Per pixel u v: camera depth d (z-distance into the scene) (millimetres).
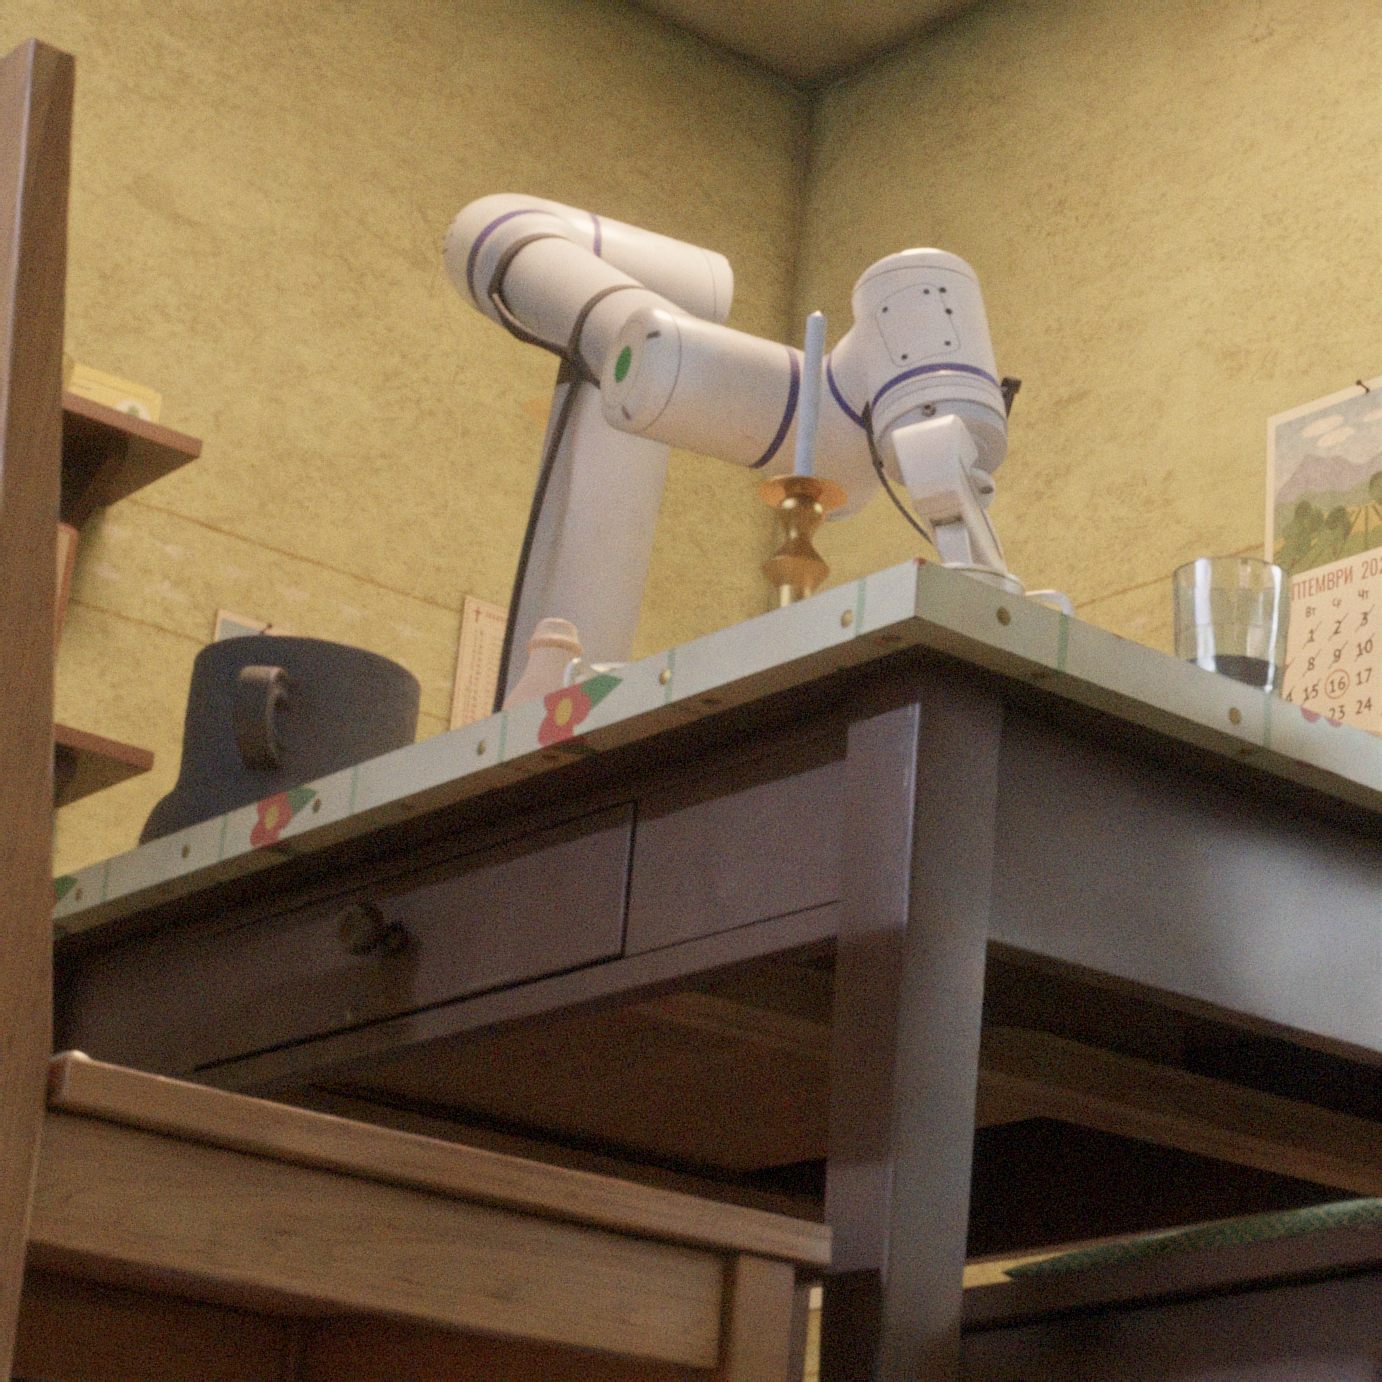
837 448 2536
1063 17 4256
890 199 4401
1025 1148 2322
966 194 4283
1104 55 4169
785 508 1820
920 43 4468
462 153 4123
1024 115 4248
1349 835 1766
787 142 4558
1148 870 1643
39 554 1238
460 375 4032
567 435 2994
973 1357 1574
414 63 4101
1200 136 3983
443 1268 1299
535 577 2966
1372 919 1762
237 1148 1244
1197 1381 1468
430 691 3877
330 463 3854
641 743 1666
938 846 1521
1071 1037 1894
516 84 4218
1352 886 1757
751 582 4301
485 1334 1320
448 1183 1294
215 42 3879
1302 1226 1530
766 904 1596
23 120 1284
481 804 1767
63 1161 1188
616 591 2974
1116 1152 2257
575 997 1686
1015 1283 1547
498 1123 2081
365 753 2146
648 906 1665
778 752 1628
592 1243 1356
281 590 3757
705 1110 2028
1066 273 4083
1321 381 3698
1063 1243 2266
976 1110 2004
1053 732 1619
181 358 3734
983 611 1522
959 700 1554
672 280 3036
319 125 3966
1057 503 3956
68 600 3544
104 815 3509
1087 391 3982
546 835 1747
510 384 4087
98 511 3601
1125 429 3910
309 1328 1639
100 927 2030
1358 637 3524
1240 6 4008
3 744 1206
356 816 1792
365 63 4043
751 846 1619
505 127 4187
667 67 4425
